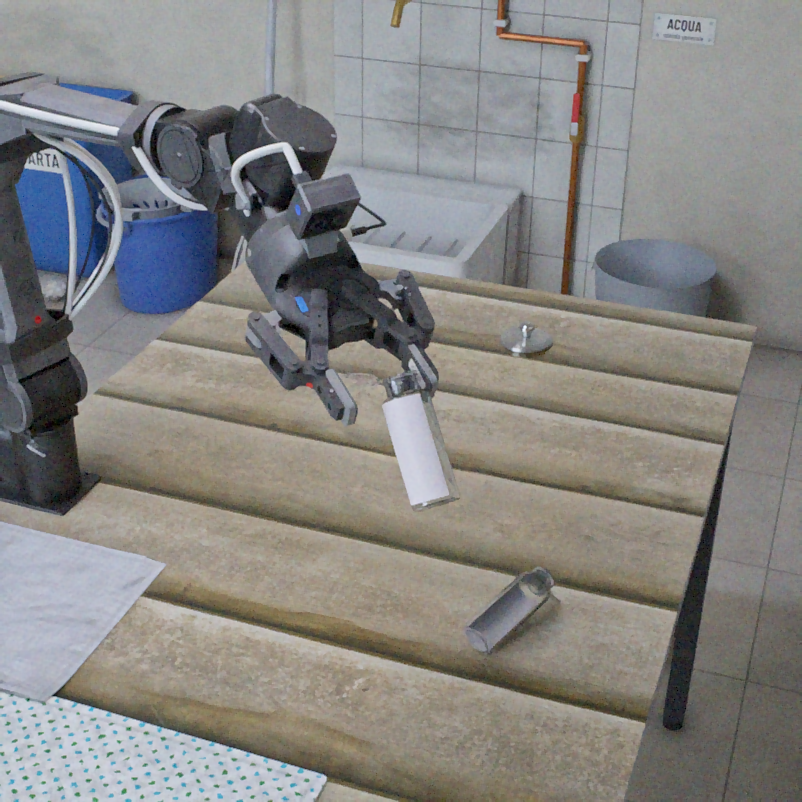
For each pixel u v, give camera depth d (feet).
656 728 6.876
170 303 11.011
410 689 3.763
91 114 3.594
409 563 4.280
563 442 4.942
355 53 10.690
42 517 4.472
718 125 9.987
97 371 10.151
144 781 3.422
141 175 11.388
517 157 10.643
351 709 3.689
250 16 10.860
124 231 10.555
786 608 7.752
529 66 10.256
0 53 11.844
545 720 3.660
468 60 10.399
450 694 3.747
